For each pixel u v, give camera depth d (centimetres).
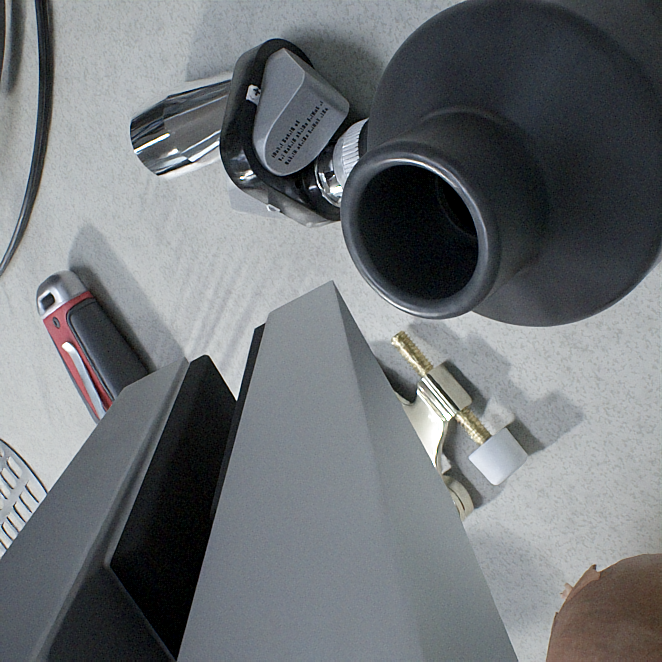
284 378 6.1
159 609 5.3
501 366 28.2
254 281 33.4
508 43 18.0
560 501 29.1
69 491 6.3
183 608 5.4
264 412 5.7
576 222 18.2
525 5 18.0
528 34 17.9
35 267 42.1
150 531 5.4
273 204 26.7
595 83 17.5
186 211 34.0
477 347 28.4
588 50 17.5
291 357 6.5
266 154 25.3
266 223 31.7
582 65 17.5
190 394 7.3
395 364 30.9
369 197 18.4
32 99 36.7
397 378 31.1
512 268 17.5
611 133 17.5
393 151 17.0
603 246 18.5
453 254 19.8
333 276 30.9
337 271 30.7
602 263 18.8
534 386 27.8
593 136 17.6
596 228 18.3
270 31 28.0
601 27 17.6
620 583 23.9
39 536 5.8
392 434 5.9
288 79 25.0
